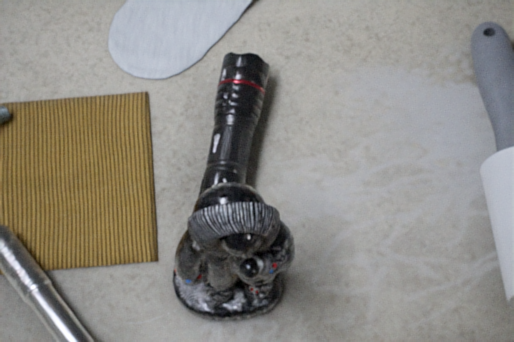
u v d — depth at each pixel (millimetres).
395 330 727
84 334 705
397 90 792
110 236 749
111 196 760
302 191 763
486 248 748
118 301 734
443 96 790
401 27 811
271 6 818
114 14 815
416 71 797
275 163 771
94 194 760
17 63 800
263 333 726
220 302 713
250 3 819
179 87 793
